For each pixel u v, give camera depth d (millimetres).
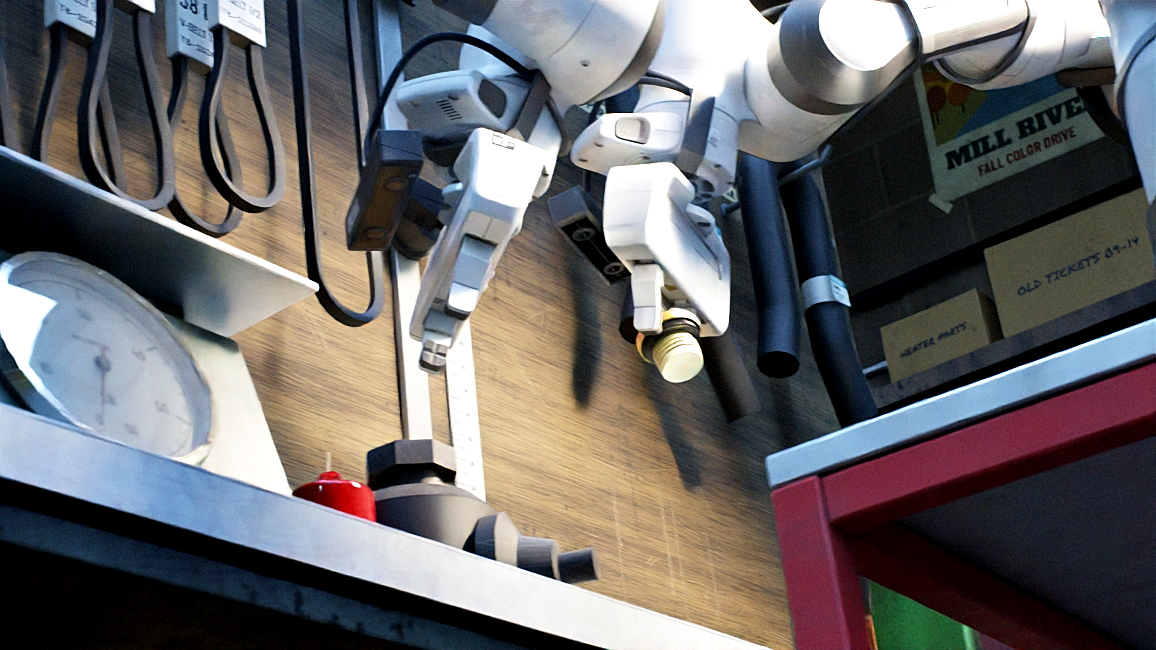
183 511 787
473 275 1268
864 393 2330
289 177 1754
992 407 803
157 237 982
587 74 1344
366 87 1905
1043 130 4604
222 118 1605
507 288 1979
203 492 800
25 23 1549
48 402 855
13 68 1520
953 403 814
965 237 4655
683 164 1511
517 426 1903
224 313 1063
